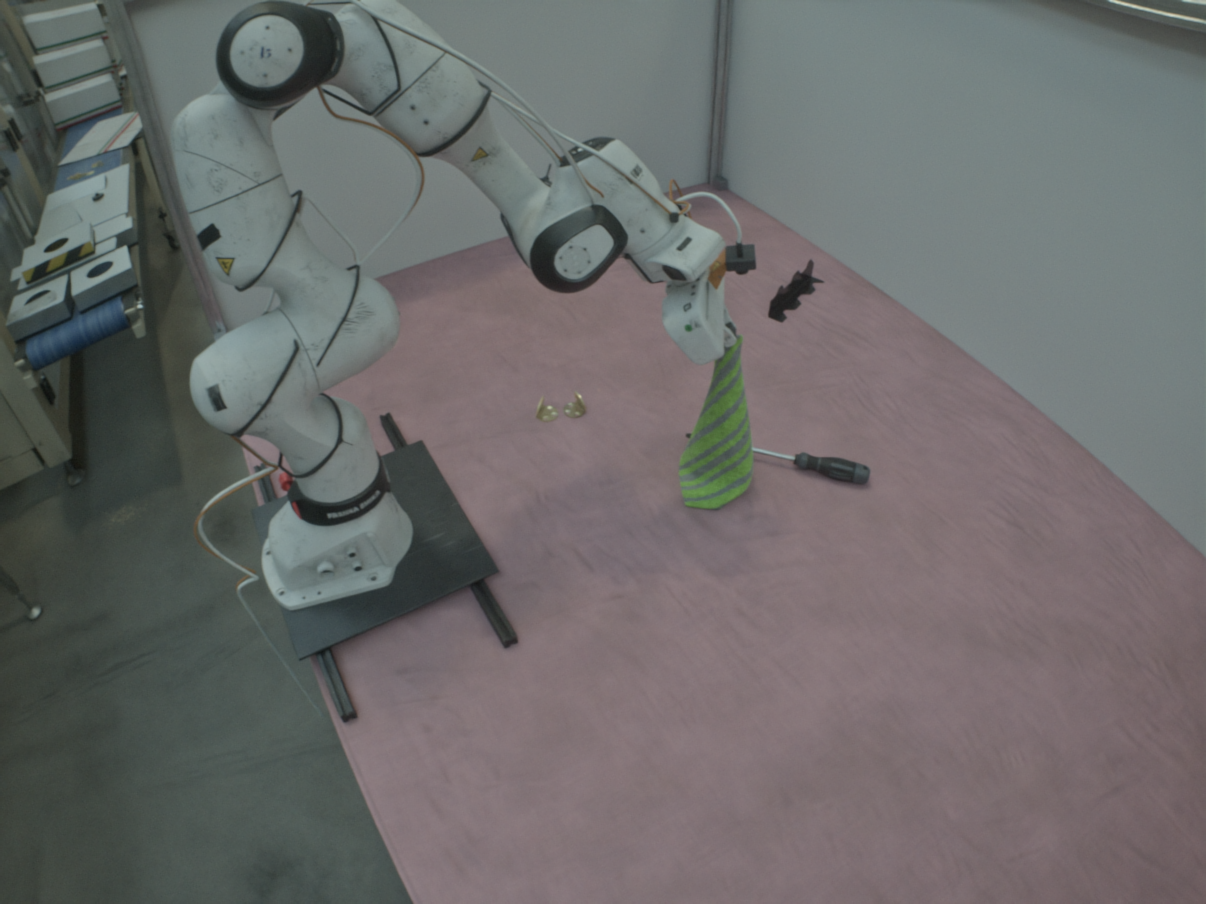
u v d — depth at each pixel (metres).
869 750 0.836
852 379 1.310
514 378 1.315
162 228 3.375
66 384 2.441
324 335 0.758
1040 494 1.114
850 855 0.747
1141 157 0.877
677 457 1.178
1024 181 1.090
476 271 1.566
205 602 1.976
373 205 1.448
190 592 1.998
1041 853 0.720
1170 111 0.809
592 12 1.396
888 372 1.325
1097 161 0.947
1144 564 1.005
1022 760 0.807
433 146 0.720
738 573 1.024
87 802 1.520
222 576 2.042
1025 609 0.964
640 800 0.805
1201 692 0.841
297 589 0.958
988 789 0.786
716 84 1.649
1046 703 0.859
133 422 2.523
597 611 0.984
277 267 0.699
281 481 0.936
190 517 2.198
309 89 0.614
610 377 1.314
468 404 1.269
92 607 1.943
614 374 1.320
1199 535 1.007
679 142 1.739
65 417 2.301
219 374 0.708
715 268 0.886
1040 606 0.965
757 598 0.995
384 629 0.963
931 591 0.993
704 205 1.772
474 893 0.727
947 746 0.831
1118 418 1.098
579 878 0.741
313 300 0.740
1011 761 0.808
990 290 1.257
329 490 0.881
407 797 0.804
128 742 1.651
